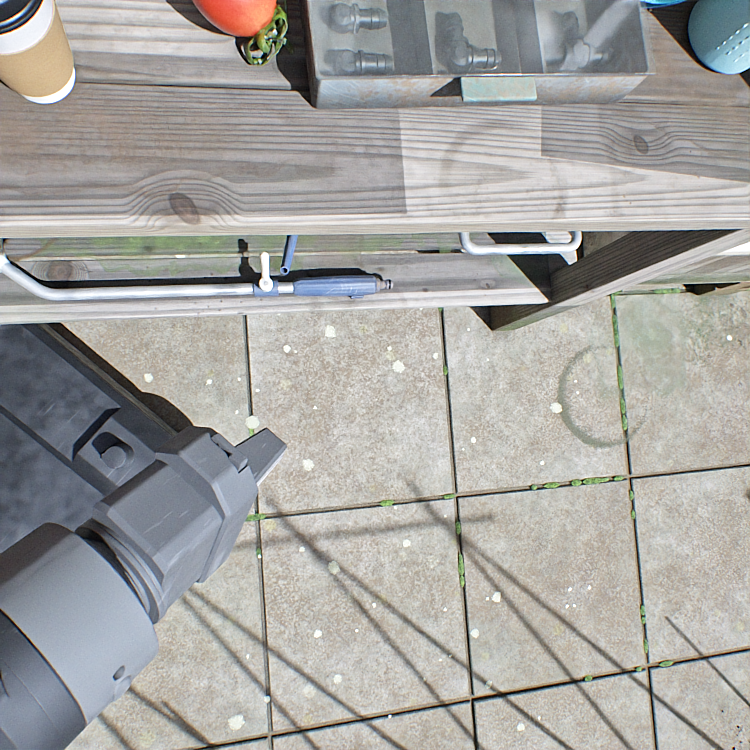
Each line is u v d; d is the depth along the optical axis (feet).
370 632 4.180
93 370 3.407
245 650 4.001
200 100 1.423
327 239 3.305
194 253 3.197
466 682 4.293
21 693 0.751
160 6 1.420
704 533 4.760
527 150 1.588
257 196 1.435
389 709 4.169
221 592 3.997
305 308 3.253
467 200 1.544
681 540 4.716
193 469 0.974
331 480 4.196
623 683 4.532
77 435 3.297
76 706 0.809
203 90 1.426
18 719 0.745
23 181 1.332
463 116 1.558
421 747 4.191
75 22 1.378
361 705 4.133
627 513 4.639
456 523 4.355
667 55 1.698
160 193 1.390
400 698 4.190
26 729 0.752
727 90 1.731
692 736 4.617
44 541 0.881
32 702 0.759
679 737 4.594
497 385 4.494
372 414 4.287
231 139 1.432
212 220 1.409
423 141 1.531
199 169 1.412
